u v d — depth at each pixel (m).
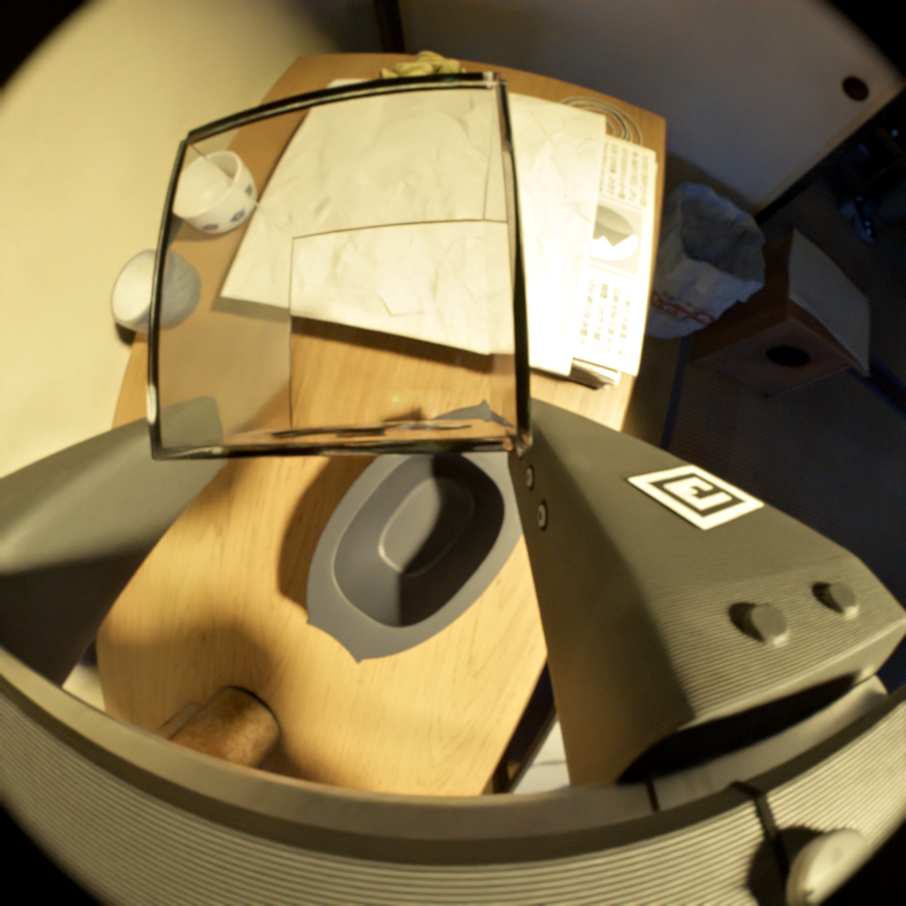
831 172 1.086
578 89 0.323
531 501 0.068
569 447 0.062
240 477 0.317
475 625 0.312
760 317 0.761
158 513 0.070
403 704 0.310
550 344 0.262
